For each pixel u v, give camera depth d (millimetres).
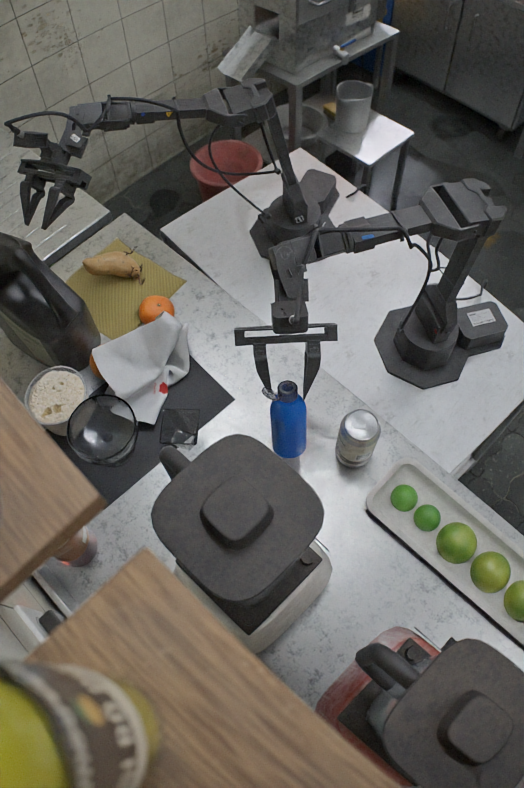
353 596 902
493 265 2279
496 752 419
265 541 536
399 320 1269
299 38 1758
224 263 1365
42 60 1760
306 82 1878
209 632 291
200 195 2489
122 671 282
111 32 1882
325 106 2445
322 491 984
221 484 540
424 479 977
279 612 743
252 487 537
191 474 568
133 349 1041
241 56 1864
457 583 885
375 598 899
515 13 2023
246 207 1448
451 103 2800
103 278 1205
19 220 1301
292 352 1110
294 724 268
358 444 903
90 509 328
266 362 836
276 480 563
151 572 306
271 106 1021
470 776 429
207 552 532
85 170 2278
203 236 1407
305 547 533
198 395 1072
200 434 1038
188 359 1085
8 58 1655
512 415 1457
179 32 2110
